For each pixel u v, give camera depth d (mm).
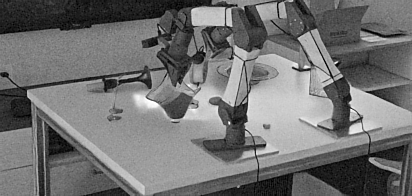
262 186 3066
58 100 2897
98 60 3757
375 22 4642
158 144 2539
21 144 3188
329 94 2715
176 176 2315
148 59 3904
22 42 3526
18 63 3546
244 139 2517
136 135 2604
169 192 2312
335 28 4078
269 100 2988
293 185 3371
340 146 2633
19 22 3410
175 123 2722
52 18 3486
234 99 2450
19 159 3204
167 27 2586
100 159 2513
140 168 2358
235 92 2446
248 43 2340
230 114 2470
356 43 4169
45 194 3117
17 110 3197
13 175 3211
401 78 4453
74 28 3557
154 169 2355
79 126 2660
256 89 3107
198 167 2381
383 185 3958
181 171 2349
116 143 2533
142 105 2881
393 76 4483
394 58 4525
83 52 3702
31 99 2969
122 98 2945
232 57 4168
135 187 2296
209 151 2473
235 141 2495
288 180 3133
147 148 2504
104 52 3761
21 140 3183
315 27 2739
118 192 3243
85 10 3559
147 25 3842
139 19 3722
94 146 2514
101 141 2544
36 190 3119
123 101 2914
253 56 2399
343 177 4030
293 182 3399
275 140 2610
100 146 2505
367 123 2763
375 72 4544
